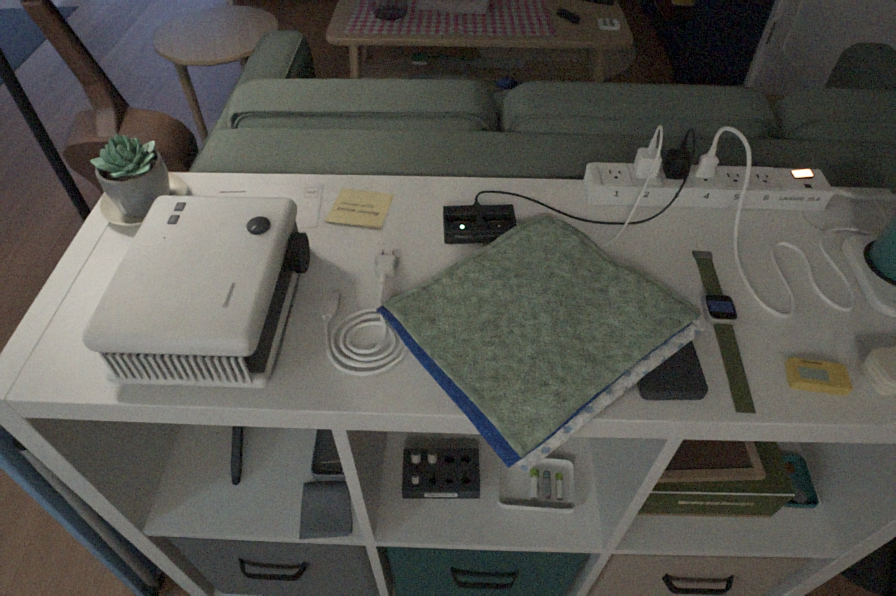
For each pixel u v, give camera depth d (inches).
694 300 27.43
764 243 29.95
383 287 27.35
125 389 24.30
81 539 36.43
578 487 36.98
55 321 26.70
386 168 35.66
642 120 37.88
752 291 27.55
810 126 37.91
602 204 31.81
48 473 30.76
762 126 37.75
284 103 37.97
